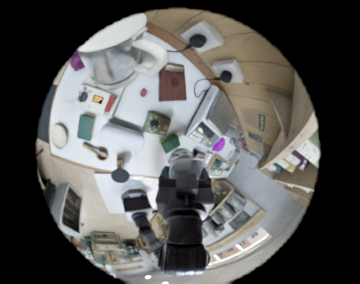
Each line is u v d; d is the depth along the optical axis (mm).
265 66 81
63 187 524
